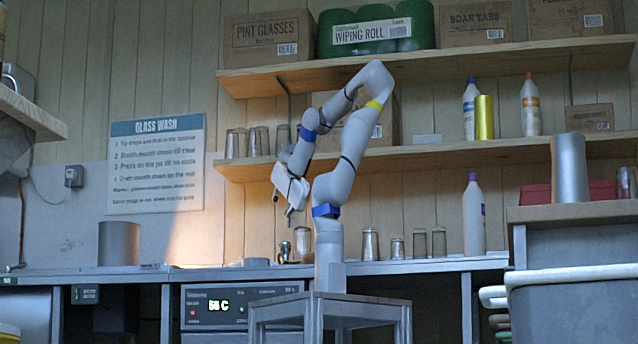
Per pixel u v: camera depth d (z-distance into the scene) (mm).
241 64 3587
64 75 4106
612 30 3243
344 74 3570
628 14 3505
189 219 3805
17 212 4029
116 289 3386
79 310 3491
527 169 3494
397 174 3621
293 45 3549
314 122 3069
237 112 3846
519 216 2175
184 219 3810
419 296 3507
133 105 3981
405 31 3476
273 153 3770
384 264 2952
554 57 3376
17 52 4206
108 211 3901
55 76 4118
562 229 2236
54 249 3943
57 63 4129
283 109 3796
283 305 2470
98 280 3197
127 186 3900
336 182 2615
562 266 2218
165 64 3979
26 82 4020
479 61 3428
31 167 4054
